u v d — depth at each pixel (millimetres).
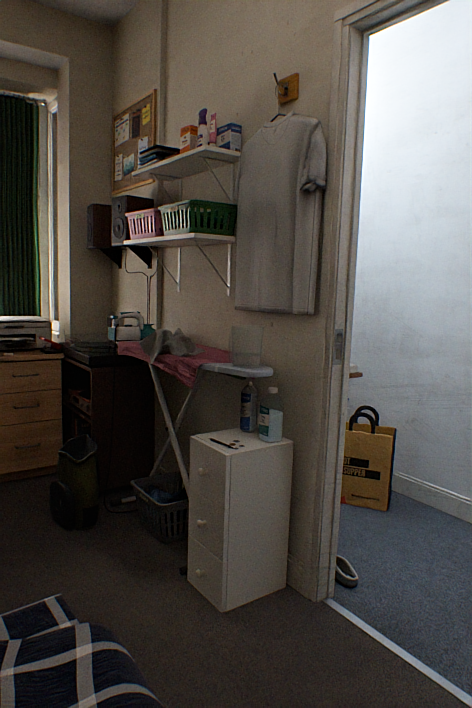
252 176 2000
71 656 756
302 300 1785
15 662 749
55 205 3541
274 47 1932
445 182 2628
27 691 686
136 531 2404
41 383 2894
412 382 2865
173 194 2635
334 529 1893
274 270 1907
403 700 1453
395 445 2984
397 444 2972
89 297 3239
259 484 1846
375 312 3051
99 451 2693
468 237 2544
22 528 2384
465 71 2498
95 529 2406
